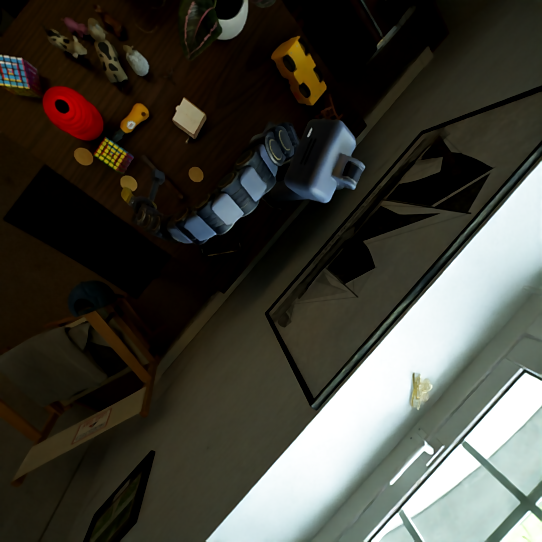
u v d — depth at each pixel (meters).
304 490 0.634
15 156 1.409
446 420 0.644
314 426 0.583
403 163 1.017
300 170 0.402
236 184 0.495
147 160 0.865
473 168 0.682
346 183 0.396
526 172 0.562
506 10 1.256
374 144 1.490
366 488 0.674
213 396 1.016
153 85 0.833
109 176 0.868
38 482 1.321
